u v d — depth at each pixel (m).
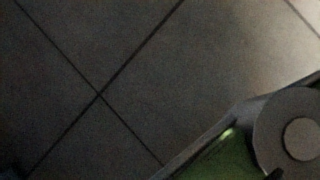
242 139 0.130
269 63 1.001
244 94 1.054
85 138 1.322
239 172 0.128
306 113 0.130
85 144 1.330
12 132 1.450
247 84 1.041
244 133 0.130
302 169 0.129
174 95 1.137
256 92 1.039
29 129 1.410
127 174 1.301
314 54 0.952
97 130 1.290
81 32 1.191
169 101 1.150
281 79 1.002
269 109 0.128
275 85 1.013
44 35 1.248
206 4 1.015
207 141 0.133
